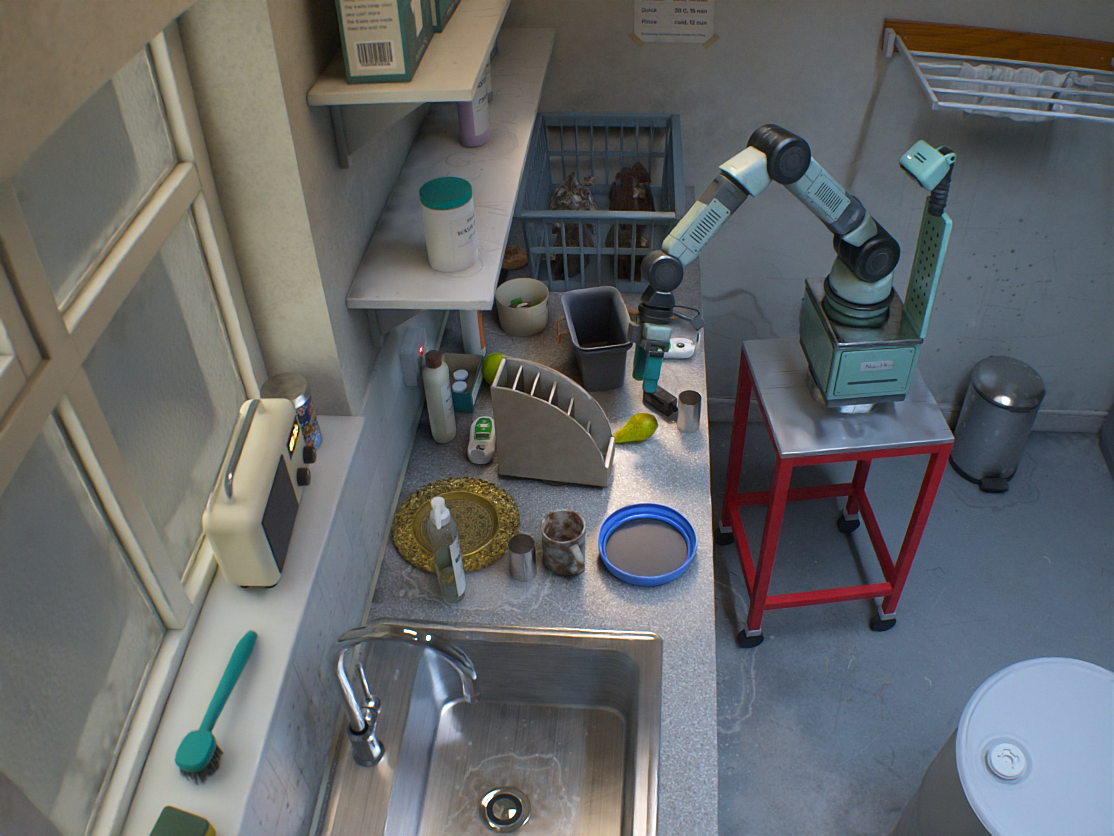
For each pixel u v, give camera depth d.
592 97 2.605
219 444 1.457
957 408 3.216
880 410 2.234
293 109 1.274
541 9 2.443
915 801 1.860
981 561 2.837
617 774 1.625
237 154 1.299
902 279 2.900
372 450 1.728
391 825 1.422
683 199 2.231
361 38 1.283
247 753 1.154
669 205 2.417
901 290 2.928
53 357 0.949
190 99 1.227
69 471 1.035
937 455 2.190
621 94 2.591
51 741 0.980
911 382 2.303
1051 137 2.513
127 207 1.140
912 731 2.428
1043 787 1.542
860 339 2.052
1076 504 2.981
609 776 1.623
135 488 1.137
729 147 2.667
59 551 1.013
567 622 1.668
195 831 1.040
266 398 1.479
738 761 2.405
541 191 2.561
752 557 2.906
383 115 1.436
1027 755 1.600
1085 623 2.631
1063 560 2.813
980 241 2.775
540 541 1.807
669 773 1.444
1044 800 1.523
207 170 1.300
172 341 1.287
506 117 2.038
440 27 1.463
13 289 0.886
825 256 2.876
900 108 2.523
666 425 2.024
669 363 2.173
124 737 1.140
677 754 1.468
